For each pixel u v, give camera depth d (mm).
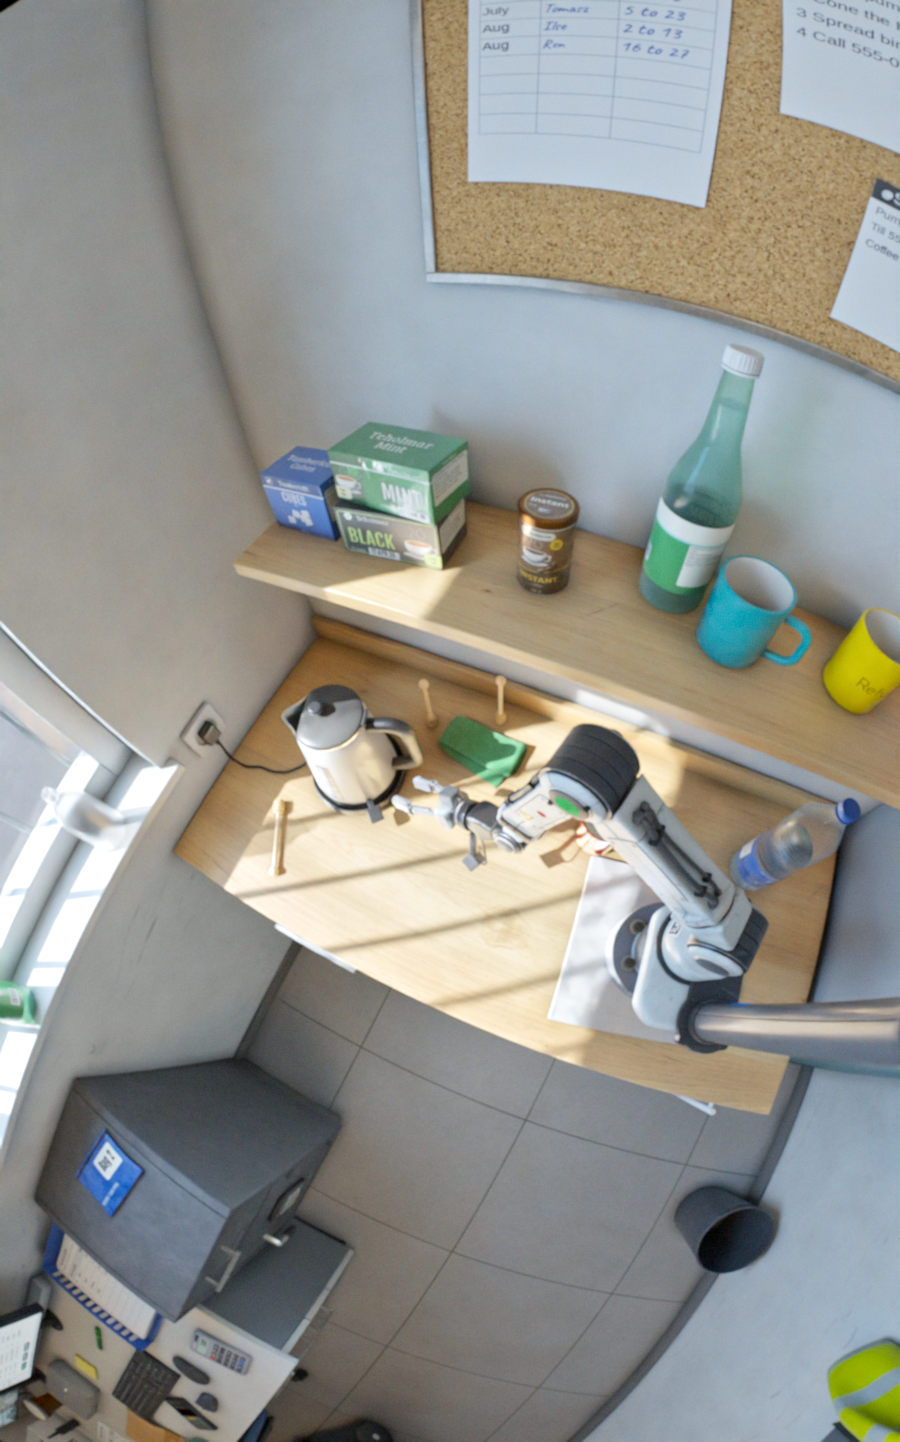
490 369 457
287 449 668
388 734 953
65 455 401
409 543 539
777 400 356
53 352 308
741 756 851
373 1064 1386
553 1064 1387
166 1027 936
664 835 394
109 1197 483
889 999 233
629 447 478
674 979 564
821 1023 282
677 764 931
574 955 752
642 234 268
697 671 487
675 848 400
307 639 1083
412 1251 1020
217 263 391
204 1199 536
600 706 919
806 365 312
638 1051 681
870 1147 754
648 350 374
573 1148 1231
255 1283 624
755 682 480
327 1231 1043
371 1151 1224
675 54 97
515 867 846
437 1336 803
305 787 924
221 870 838
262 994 1409
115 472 484
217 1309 458
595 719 925
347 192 295
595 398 444
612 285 322
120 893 735
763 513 467
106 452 456
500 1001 733
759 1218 885
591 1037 698
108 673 605
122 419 452
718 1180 1116
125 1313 340
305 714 748
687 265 278
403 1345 767
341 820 891
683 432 434
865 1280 402
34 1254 348
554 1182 1167
